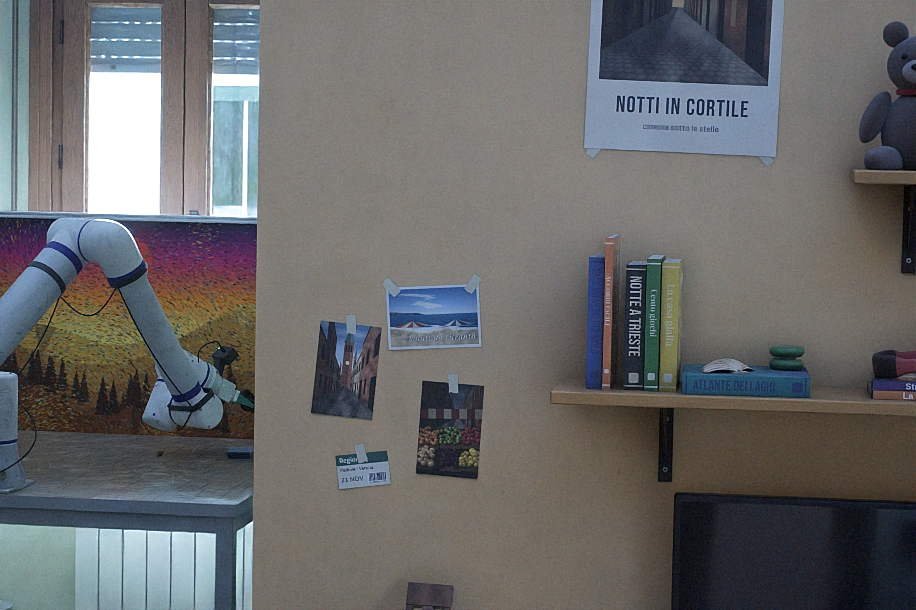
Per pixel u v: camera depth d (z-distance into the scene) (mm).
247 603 7620
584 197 3736
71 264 6448
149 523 5951
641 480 3753
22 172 7760
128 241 6417
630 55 3711
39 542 7836
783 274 3701
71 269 6450
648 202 3723
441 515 3801
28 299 6356
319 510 3828
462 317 3775
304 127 3790
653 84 3709
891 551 3609
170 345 6568
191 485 6211
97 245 6400
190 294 7181
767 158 3692
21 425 7290
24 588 7853
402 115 3767
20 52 7735
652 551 3758
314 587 3838
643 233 3727
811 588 3629
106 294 7221
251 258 7144
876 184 3673
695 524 3647
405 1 3755
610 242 3560
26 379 7278
